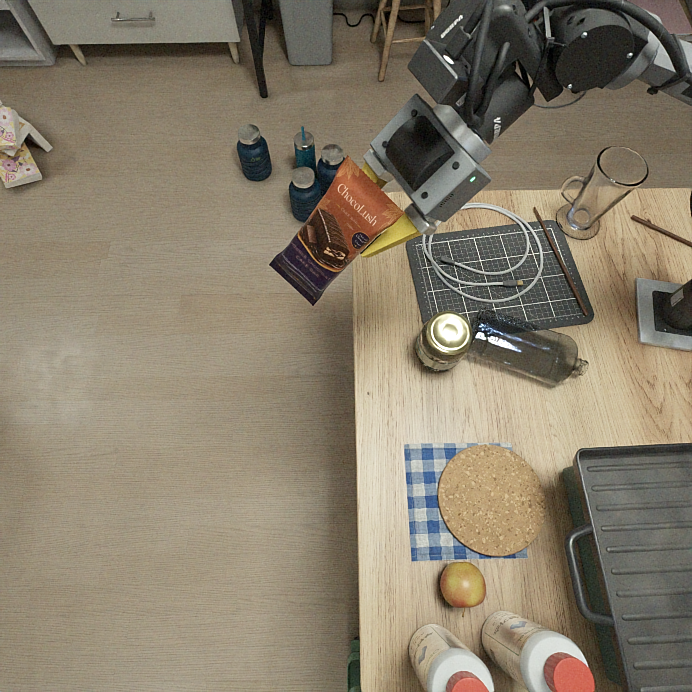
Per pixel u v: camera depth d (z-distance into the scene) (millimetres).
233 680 1235
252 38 1782
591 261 872
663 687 523
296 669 1243
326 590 1313
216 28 1912
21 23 1907
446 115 428
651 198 925
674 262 870
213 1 1816
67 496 1412
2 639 1273
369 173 497
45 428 1490
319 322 1623
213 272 1700
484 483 714
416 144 426
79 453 1460
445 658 490
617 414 763
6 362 1575
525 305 835
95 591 1315
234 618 1288
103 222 1786
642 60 374
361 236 488
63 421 1498
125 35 1934
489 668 634
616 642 528
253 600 1305
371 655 640
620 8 346
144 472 1437
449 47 350
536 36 383
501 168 1872
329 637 1270
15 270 1709
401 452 743
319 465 1441
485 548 680
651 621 547
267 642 1267
